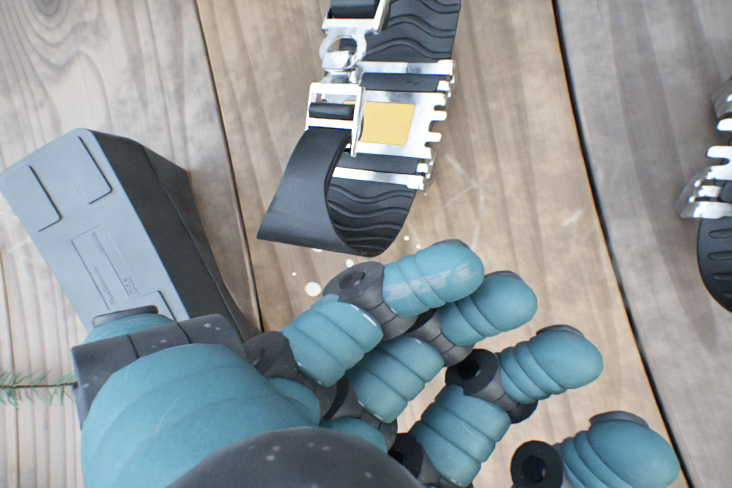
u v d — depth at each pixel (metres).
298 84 0.241
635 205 0.193
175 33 0.265
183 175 0.249
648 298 0.191
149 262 0.188
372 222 0.198
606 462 0.079
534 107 0.205
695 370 0.186
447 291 0.077
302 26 0.241
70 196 0.202
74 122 0.286
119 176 0.196
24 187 0.208
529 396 0.089
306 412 0.067
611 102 0.197
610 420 0.084
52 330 0.288
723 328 0.184
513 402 0.091
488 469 0.208
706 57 0.188
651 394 0.191
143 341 0.053
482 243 0.211
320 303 0.081
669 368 0.189
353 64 0.151
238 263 0.250
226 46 0.255
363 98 0.154
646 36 0.194
